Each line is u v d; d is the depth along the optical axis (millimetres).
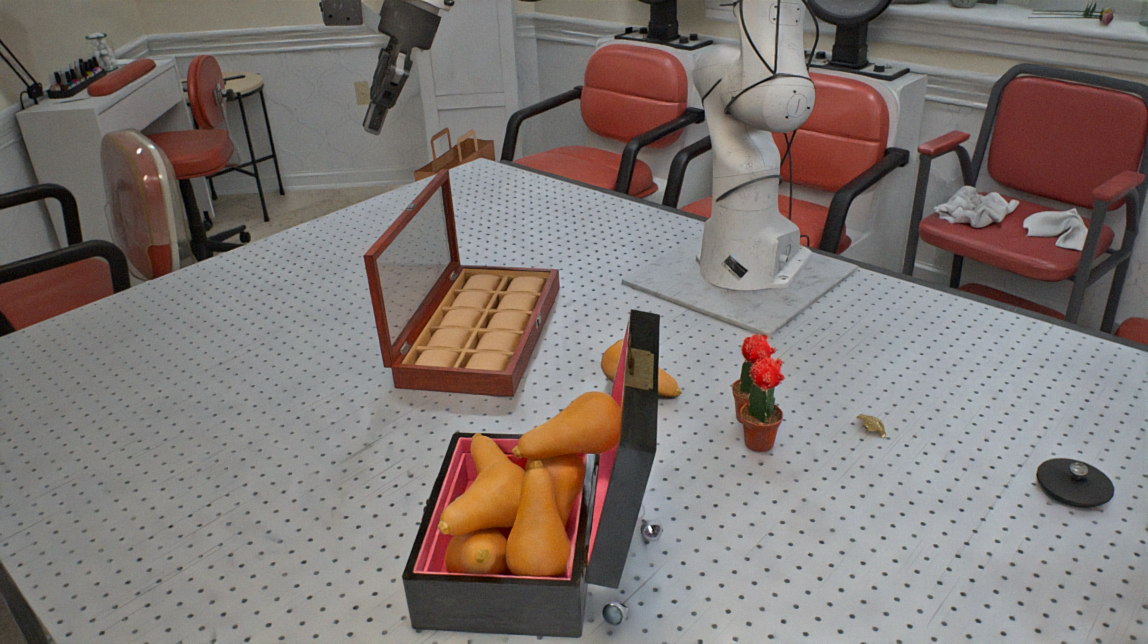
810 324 1393
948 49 2848
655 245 1677
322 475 1108
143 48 4003
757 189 1408
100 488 1101
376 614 905
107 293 2257
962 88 2867
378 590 934
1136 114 2448
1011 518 994
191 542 1009
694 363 1305
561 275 1581
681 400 1222
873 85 2829
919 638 848
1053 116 2623
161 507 1065
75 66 3199
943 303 1434
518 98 3880
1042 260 2402
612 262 1619
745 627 871
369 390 1276
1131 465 1058
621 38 3538
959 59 2845
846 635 856
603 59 3451
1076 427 1129
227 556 987
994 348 1306
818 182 2944
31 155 3015
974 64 2819
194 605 923
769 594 907
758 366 1061
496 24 3706
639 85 3343
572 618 854
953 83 2881
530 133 4347
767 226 1449
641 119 3368
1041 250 2444
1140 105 2436
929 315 1401
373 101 1118
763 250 1456
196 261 3708
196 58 3197
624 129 3446
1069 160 2621
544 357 1337
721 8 3362
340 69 4149
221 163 3304
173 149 3274
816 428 1153
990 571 920
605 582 825
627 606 901
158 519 1045
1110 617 858
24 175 3037
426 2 1071
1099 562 923
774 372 1061
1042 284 2940
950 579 913
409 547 989
